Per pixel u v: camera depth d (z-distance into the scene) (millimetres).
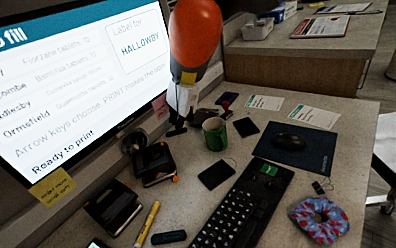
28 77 391
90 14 449
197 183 618
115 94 540
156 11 580
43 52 400
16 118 391
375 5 1066
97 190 678
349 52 741
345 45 765
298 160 605
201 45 453
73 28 430
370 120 677
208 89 1053
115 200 535
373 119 678
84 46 454
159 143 692
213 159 682
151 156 641
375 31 808
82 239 549
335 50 763
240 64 1044
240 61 1034
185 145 766
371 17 940
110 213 507
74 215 616
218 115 876
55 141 452
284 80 951
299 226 465
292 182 556
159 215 559
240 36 1130
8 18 355
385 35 2866
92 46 467
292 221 477
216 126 728
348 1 1239
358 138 629
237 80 1115
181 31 437
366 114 703
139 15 542
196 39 442
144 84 606
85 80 472
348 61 758
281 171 575
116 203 527
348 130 662
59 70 427
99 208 526
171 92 611
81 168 597
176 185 628
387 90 1924
